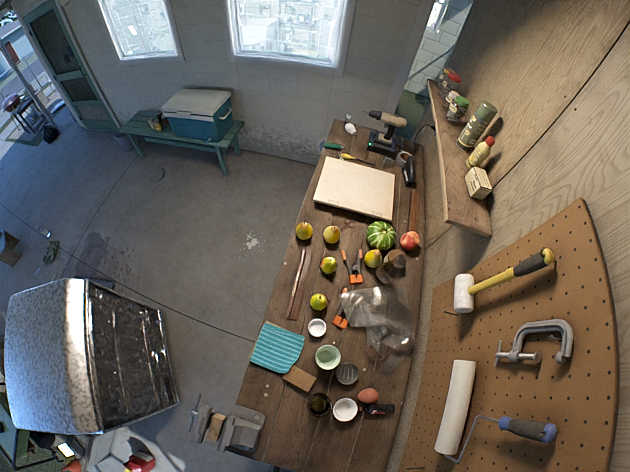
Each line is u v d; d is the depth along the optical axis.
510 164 0.556
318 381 0.801
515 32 0.486
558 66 0.329
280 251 1.976
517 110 0.525
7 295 1.402
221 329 1.649
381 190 1.149
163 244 1.914
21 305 0.662
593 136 0.257
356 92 1.605
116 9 2.055
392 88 1.483
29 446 0.503
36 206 1.958
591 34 0.195
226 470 1.154
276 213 2.140
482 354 0.463
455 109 0.769
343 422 0.730
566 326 0.250
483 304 0.530
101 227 1.927
